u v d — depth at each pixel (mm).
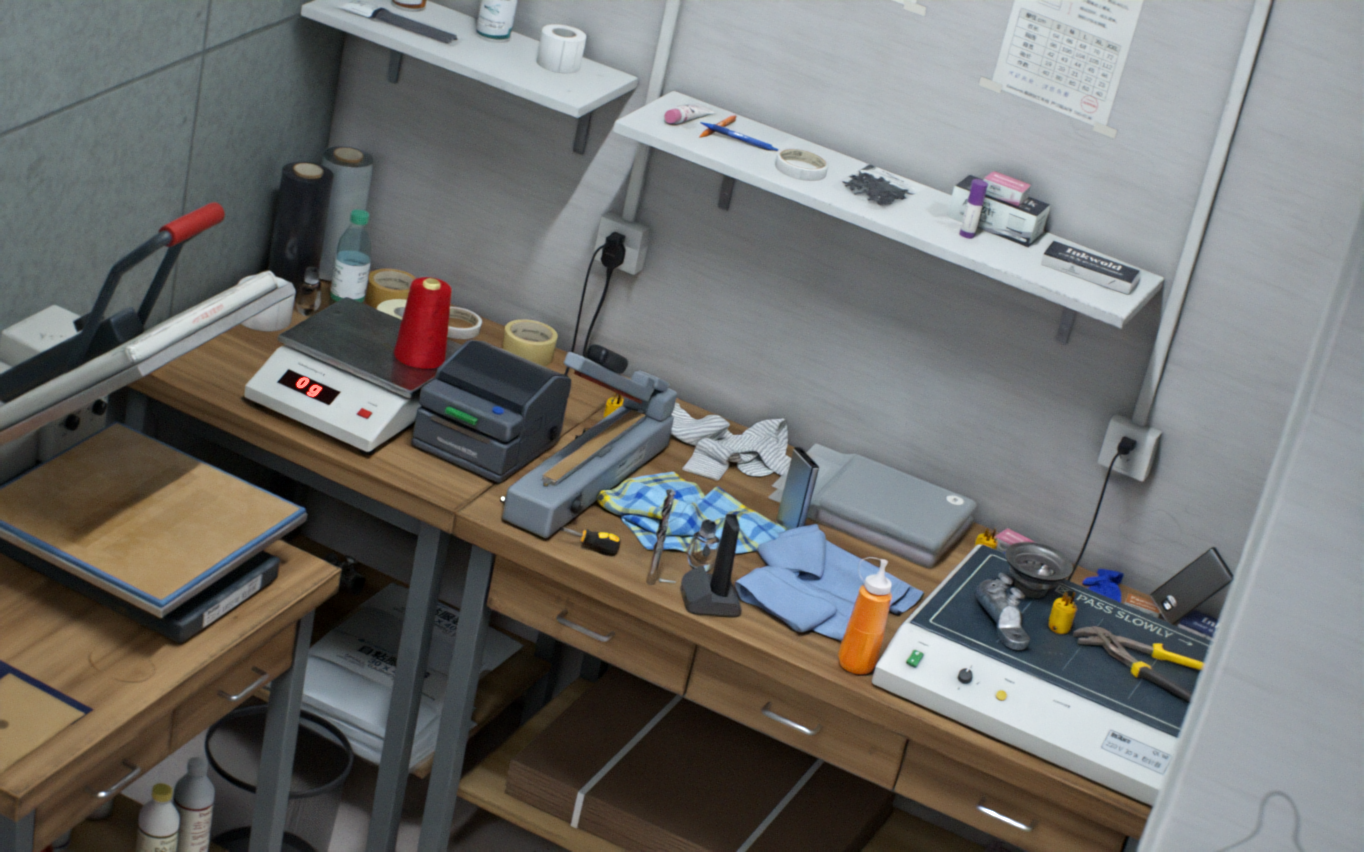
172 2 4470
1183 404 4534
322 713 4879
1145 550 4665
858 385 4812
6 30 4076
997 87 4484
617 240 4858
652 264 4918
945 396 4739
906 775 4266
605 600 4387
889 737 4255
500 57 4751
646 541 4491
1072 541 4725
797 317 4819
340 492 4602
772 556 4488
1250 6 4231
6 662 3844
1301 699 1297
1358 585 1262
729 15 4666
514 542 4430
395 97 5046
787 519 4604
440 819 4751
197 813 4421
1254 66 4264
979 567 4463
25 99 4195
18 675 3821
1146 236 4457
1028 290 4348
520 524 4443
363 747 4860
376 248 5189
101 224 4540
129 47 4406
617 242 4862
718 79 4721
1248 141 4314
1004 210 4455
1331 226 4299
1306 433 1247
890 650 4240
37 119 4247
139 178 4593
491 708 5078
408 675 4664
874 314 4746
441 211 5090
